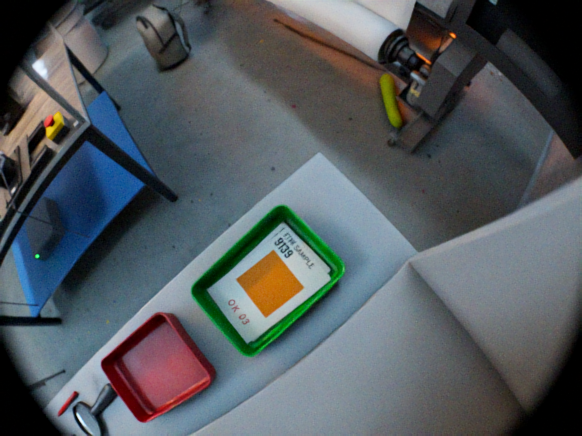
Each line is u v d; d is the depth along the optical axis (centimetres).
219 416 31.8
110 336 122.4
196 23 176.0
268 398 31.1
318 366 31.9
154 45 136.0
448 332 31.4
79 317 125.7
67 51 87.5
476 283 21.8
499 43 50.4
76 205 117.2
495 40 56.1
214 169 140.7
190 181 140.1
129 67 170.1
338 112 144.2
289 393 31.2
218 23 173.0
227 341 35.2
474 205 126.8
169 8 188.9
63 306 127.8
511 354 22.1
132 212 138.6
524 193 125.6
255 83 153.0
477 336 28.6
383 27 70.6
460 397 28.6
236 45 163.7
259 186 136.6
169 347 35.0
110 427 31.6
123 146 122.6
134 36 182.2
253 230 35.6
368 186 133.0
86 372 34.4
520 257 14.1
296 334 35.0
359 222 38.0
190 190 138.9
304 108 146.1
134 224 136.8
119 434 31.2
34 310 104.5
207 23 174.4
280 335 35.1
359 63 152.8
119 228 137.0
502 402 27.0
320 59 155.1
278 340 34.9
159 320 35.6
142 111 155.7
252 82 153.4
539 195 108.0
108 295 128.1
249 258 37.1
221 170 140.2
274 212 36.4
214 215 134.7
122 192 116.1
